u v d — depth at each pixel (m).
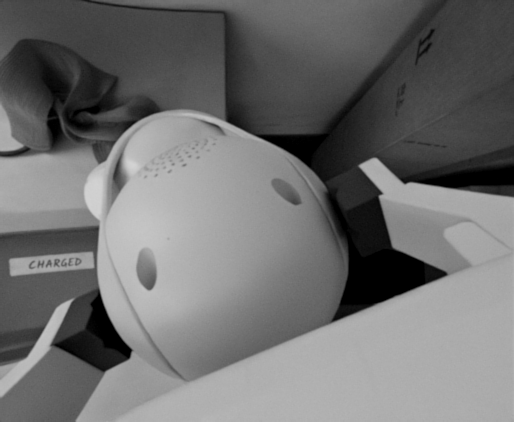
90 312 0.086
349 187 0.079
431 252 0.072
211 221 0.068
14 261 0.427
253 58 0.606
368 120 0.620
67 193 0.437
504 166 0.628
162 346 0.072
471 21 0.354
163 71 0.449
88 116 0.407
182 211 0.070
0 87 0.363
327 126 1.046
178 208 0.070
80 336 0.083
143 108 0.406
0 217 0.433
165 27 0.451
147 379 0.435
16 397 0.078
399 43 0.570
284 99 0.809
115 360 0.091
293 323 0.074
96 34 0.446
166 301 0.068
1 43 0.440
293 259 0.071
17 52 0.371
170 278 0.067
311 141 1.203
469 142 0.455
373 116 0.595
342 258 0.085
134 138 0.137
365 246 0.082
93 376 0.090
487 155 0.566
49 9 0.445
